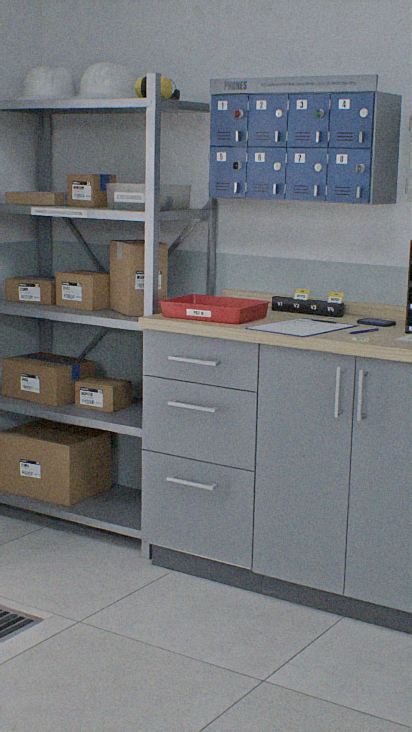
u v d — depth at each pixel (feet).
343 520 10.570
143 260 12.389
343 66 11.676
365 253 11.868
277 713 9.019
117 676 9.609
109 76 12.292
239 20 12.293
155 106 11.473
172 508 11.725
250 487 11.119
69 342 14.442
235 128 11.732
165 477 11.714
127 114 13.355
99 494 13.795
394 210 11.604
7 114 13.554
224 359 11.058
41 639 10.315
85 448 13.454
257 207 12.534
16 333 14.205
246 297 12.733
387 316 11.773
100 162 13.700
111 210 12.020
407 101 11.337
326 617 10.966
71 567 12.163
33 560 12.348
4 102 12.637
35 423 14.231
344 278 12.055
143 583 11.751
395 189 11.515
